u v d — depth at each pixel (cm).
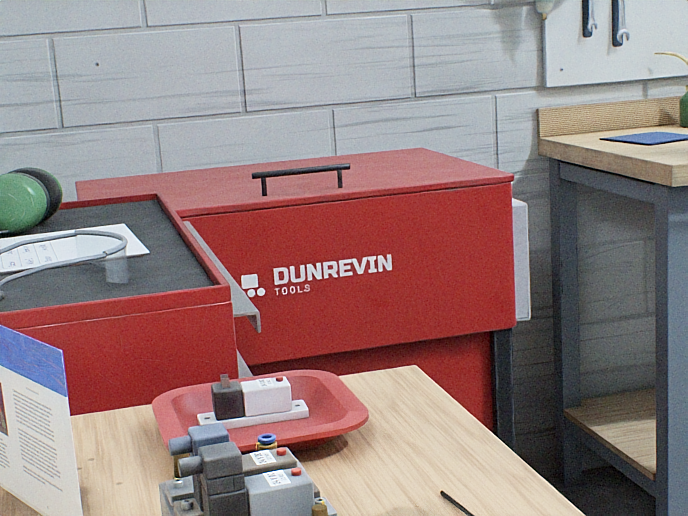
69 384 104.5
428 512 71.3
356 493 74.8
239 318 193.0
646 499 271.8
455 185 198.8
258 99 248.8
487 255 203.2
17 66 233.8
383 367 205.3
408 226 198.0
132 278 117.1
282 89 249.8
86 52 237.0
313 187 201.1
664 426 228.0
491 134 265.3
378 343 200.9
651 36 268.8
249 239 190.7
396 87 256.7
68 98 237.9
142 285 113.6
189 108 245.1
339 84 253.0
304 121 252.6
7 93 234.4
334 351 198.9
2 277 121.8
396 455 80.8
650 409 271.7
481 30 259.4
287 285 194.1
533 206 271.9
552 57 263.0
